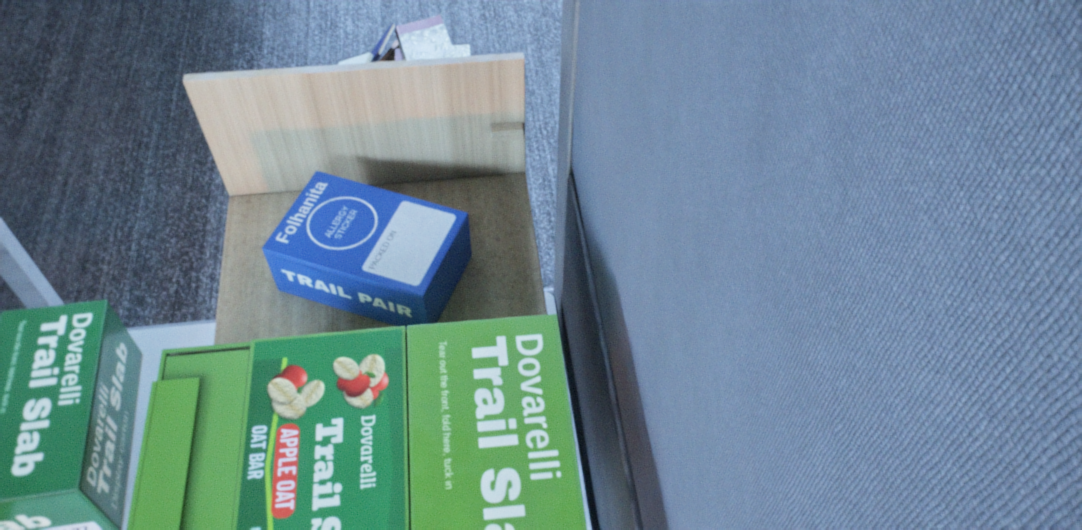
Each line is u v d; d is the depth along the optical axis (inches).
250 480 15.16
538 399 16.21
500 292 21.33
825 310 7.92
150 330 28.96
